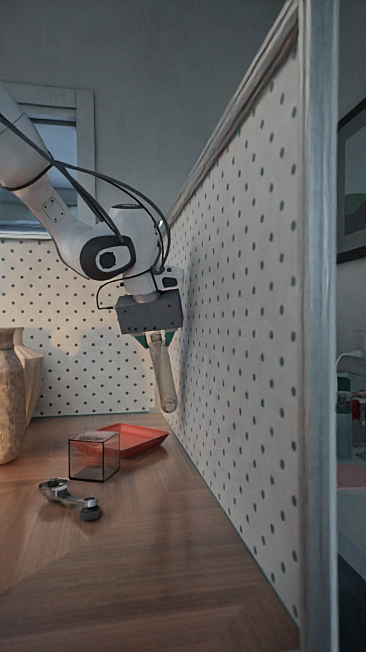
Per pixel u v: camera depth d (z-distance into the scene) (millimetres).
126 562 534
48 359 1359
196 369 860
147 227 812
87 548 568
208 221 750
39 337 1353
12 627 425
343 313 1563
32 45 1628
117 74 1685
